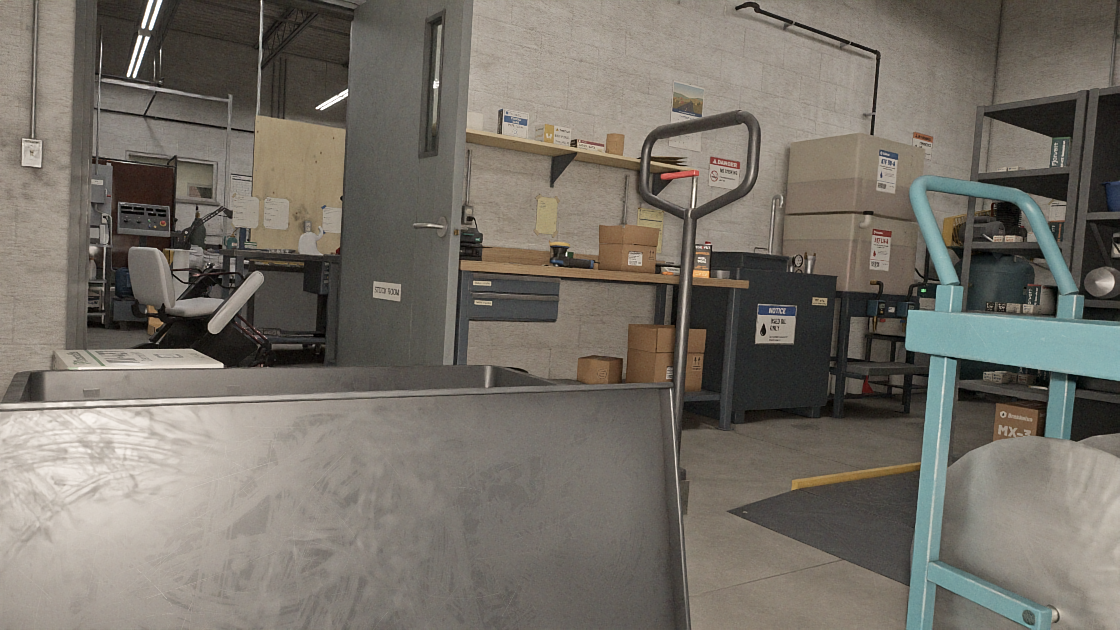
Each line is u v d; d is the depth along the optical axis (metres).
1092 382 3.169
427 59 3.115
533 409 1.226
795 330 4.844
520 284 3.579
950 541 1.173
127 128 10.731
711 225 5.203
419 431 1.115
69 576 0.862
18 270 3.115
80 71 3.167
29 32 3.073
